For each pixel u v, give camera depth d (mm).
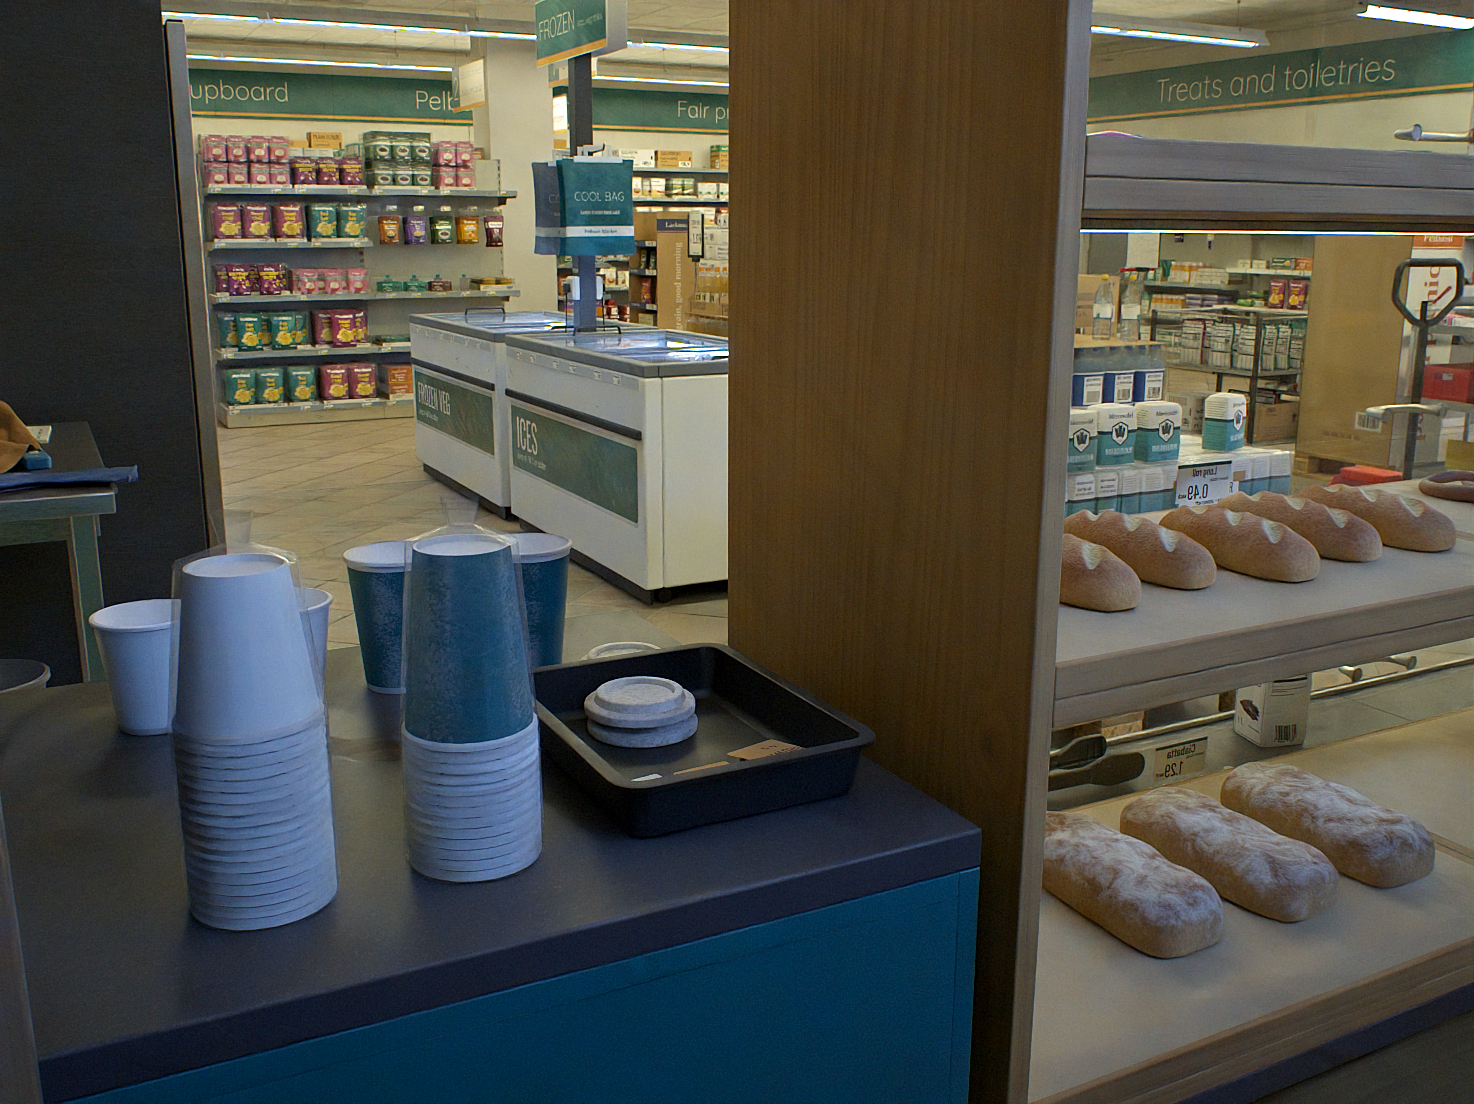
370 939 755
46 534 2521
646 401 4569
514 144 11907
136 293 2987
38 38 2799
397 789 957
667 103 16040
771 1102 862
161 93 2928
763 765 890
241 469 7500
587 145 5684
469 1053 752
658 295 11420
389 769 993
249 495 6774
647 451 4609
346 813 918
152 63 2908
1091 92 14373
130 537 3086
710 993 821
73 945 745
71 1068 651
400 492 6855
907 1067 911
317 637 1090
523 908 790
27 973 716
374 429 8996
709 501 4760
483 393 6163
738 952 825
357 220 9192
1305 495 1440
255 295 9025
